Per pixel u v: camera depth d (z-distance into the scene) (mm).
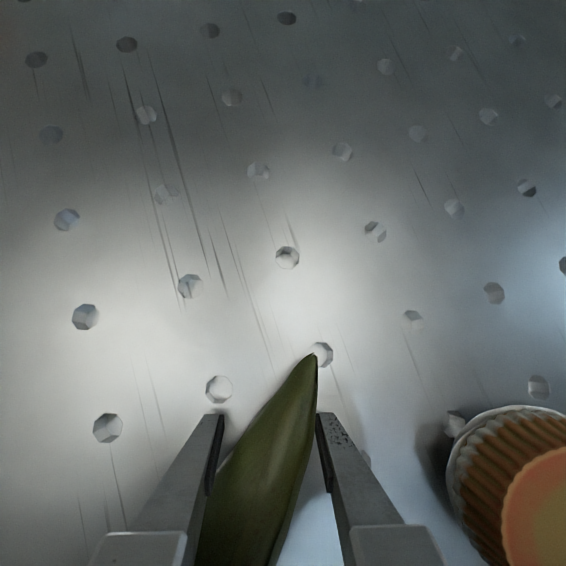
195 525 86
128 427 131
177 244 152
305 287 153
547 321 160
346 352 147
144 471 128
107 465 127
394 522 79
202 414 135
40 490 123
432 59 195
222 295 148
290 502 106
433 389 147
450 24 204
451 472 126
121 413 132
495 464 105
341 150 181
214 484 110
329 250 158
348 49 191
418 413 143
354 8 207
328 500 132
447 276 161
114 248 149
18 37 172
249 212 159
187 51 180
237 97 182
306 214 162
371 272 158
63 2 180
